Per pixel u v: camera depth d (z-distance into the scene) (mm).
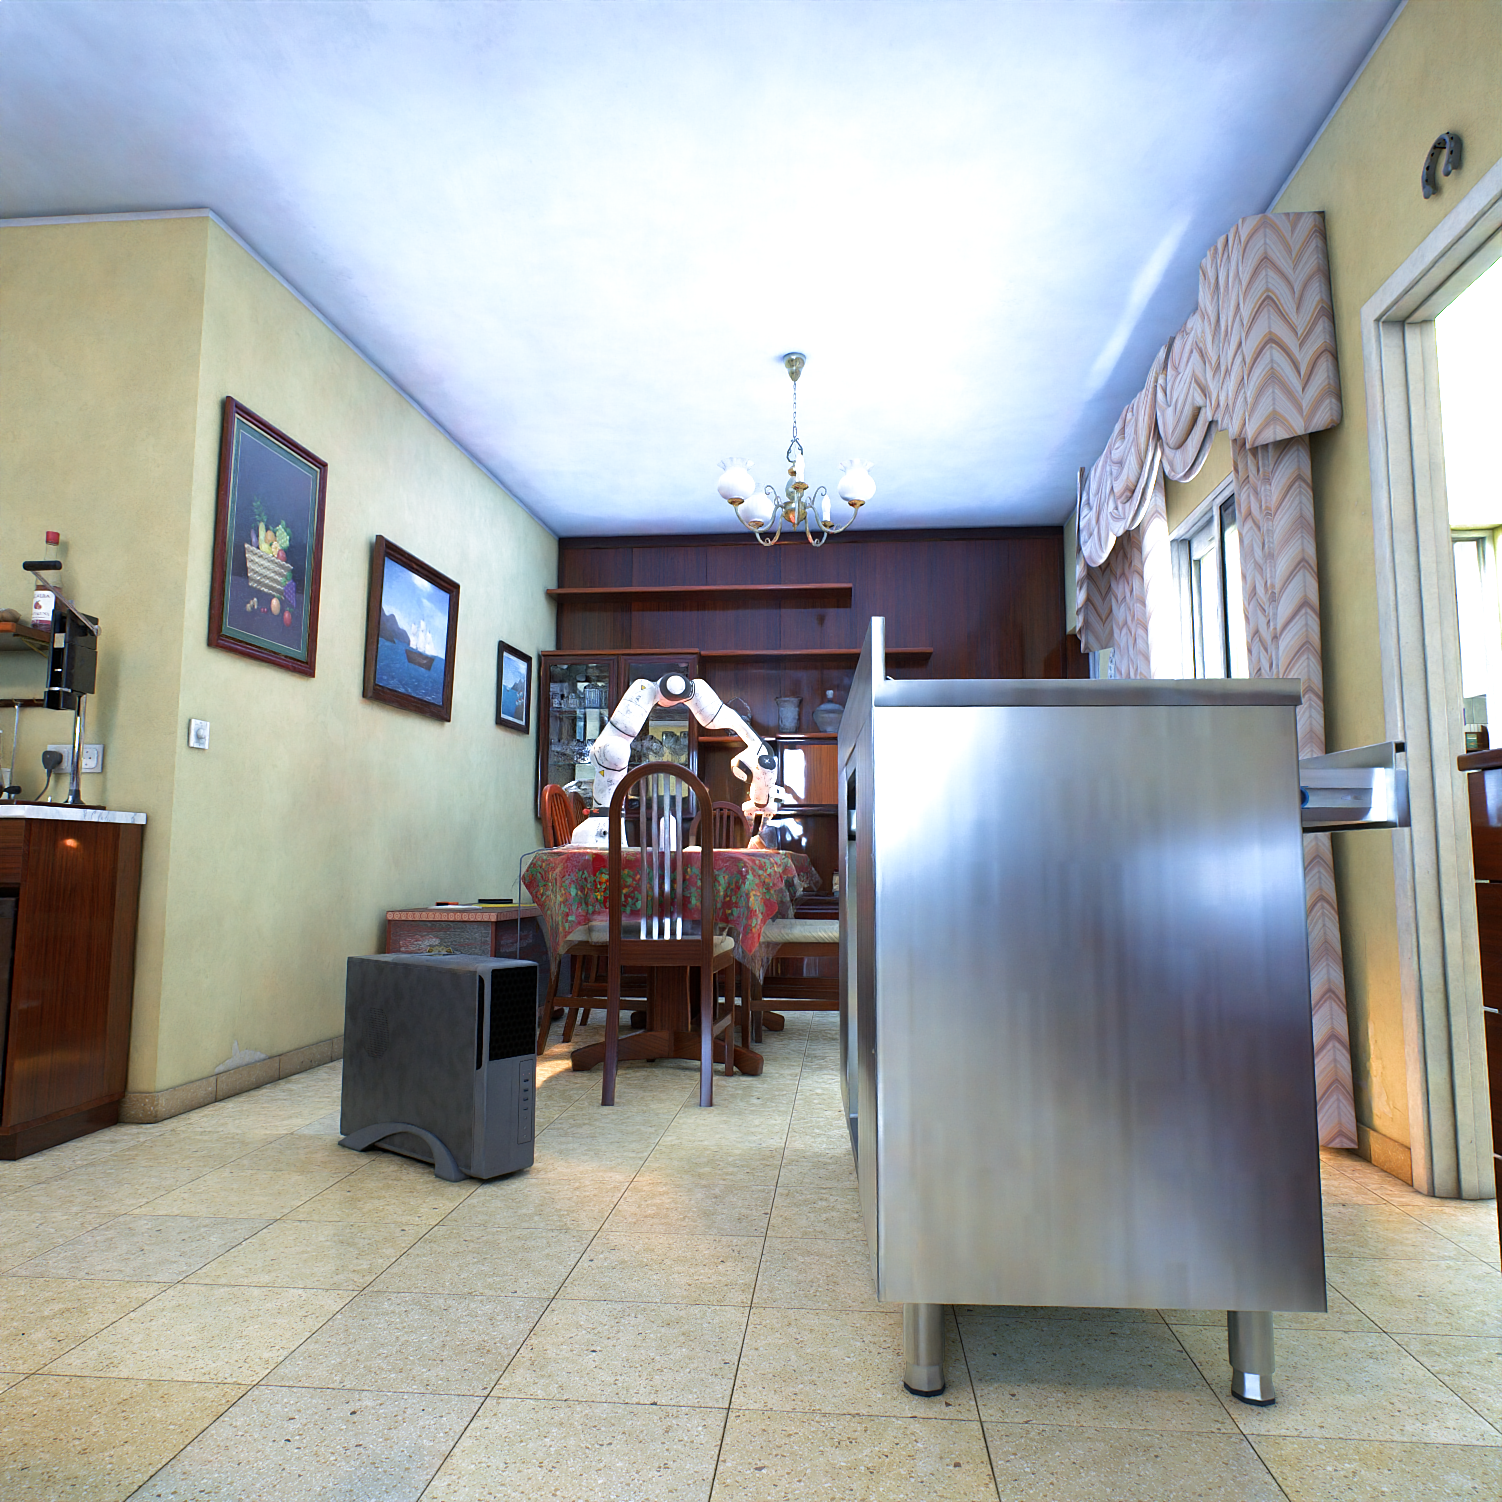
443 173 3104
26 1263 1939
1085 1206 1440
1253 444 2782
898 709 1524
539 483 5645
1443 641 2482
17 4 2496
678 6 2494
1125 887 1482
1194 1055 1454
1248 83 2733
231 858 3342
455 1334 1655
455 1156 2475
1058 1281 1431
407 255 3524
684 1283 1859
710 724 3916
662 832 4918
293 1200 2305
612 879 3321
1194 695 1505
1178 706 1506
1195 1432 1378
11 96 2797
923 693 1524
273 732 3573
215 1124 2966
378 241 3445
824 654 6117
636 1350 1603
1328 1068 2702
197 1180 2446
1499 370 4252
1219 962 1466
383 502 4353
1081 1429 1385
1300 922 1466
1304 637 2818
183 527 3166
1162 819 1490
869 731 1586
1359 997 2700
